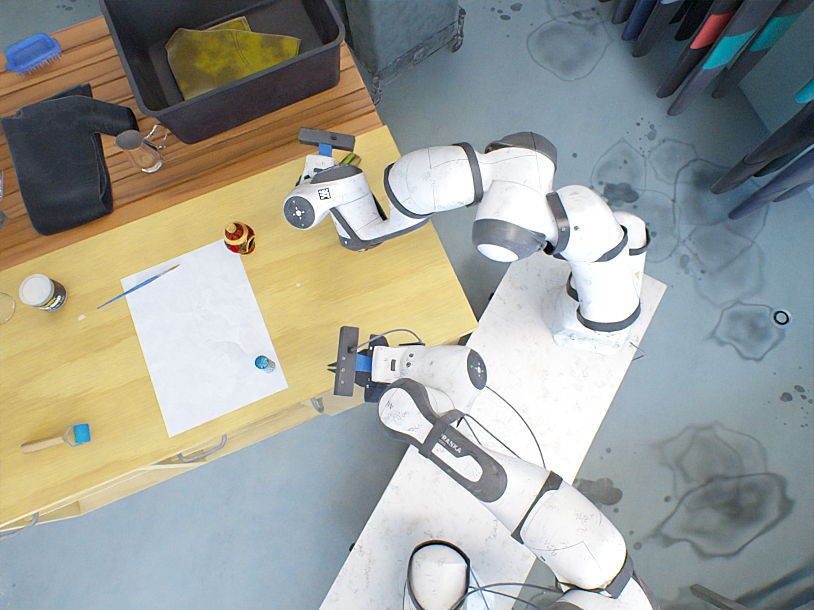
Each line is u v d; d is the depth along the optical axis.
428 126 2.522
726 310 2.284
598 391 1.406
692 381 2.216
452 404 0.972
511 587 1.299
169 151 1.565
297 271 1.417
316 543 2.097
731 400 2.194
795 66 2.234
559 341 1.430
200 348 1.373
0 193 1.538
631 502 2.109
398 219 1.040
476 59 2.603
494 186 0.905
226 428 1.324
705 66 2.024
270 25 1.658
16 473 1.309
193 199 1.473
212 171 1.555
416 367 1.013
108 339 1.384
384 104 2.554
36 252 1.499
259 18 1.664
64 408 1.344
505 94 2.554
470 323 1.374
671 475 2.130
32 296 1.344
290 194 1.139
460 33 2.509
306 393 1.341
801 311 2.276
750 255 2.339
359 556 1.323
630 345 1.433
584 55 2.596
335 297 1.398
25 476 1.307
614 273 1.016
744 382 2.210
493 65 2.593
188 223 1.456
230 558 2.090
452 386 0.972
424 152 0.941
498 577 1.305
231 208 1.464
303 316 1.388
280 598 2.053
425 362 0.998
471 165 0.889
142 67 1.518
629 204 2.408
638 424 2.179
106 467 1.308
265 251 1.432
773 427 2.166
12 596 2.074
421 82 2.579
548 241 1.003
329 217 1.452
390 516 1.343
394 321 1.380
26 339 1.388
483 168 0.909
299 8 1.670
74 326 1.394
